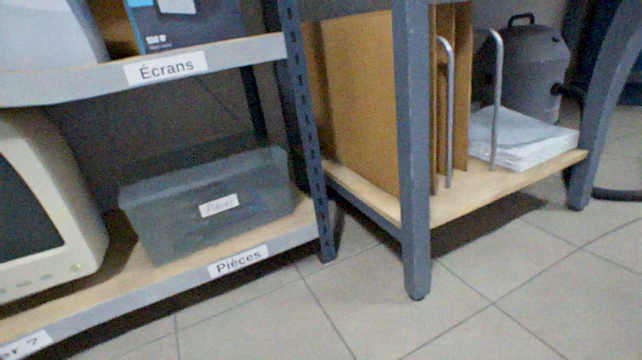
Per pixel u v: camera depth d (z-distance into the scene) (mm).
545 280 702
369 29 636
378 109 691
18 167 541
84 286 687
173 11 577
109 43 720
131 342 700
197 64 573
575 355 556
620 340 578
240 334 688
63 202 579
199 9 598
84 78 508
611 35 729
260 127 1152
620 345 572
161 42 583
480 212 966
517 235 850
